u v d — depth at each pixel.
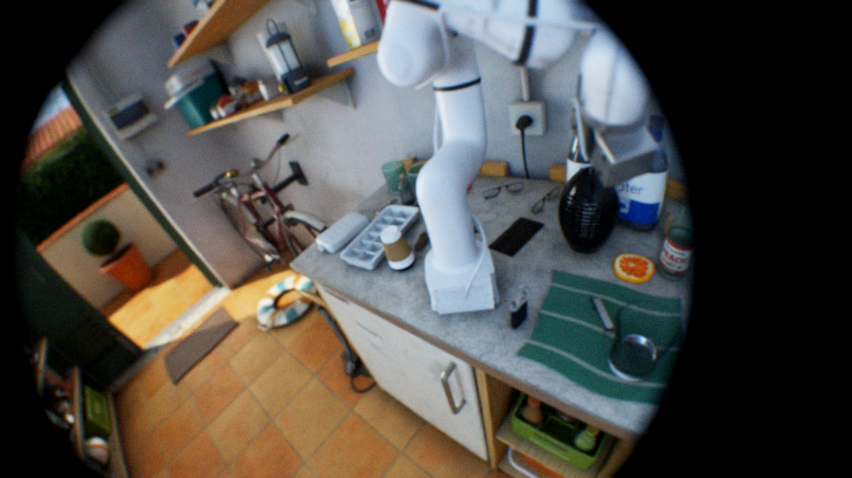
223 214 2.468
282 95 1.135
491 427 0.751
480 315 0.555
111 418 1.829
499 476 1.007
